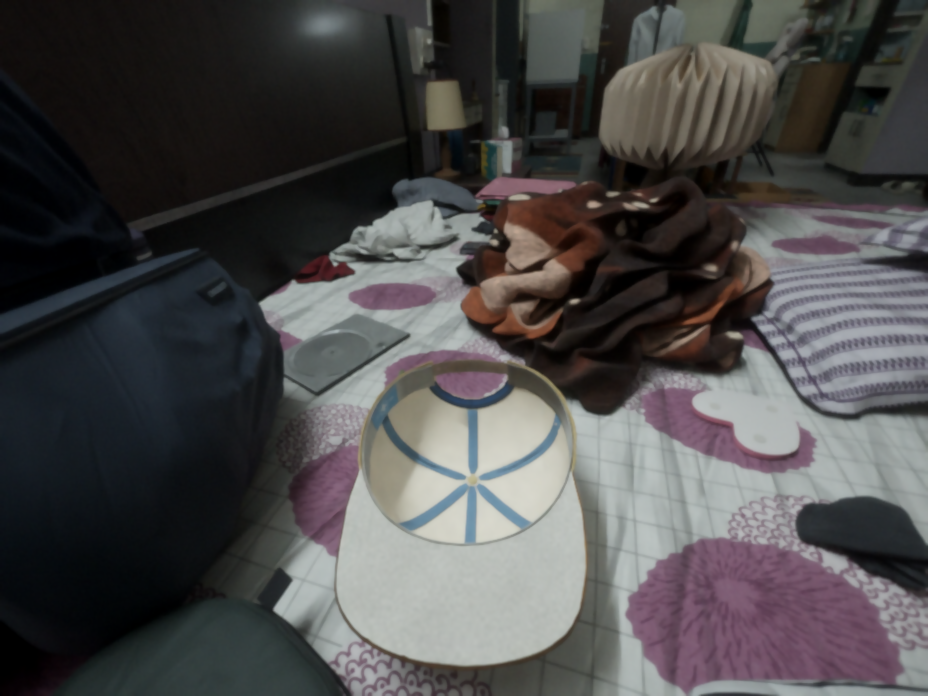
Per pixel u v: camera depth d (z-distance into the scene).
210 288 0.394
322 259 0.912
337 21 1.004
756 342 0.624
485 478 0.425
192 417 0.295
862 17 4.202
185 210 0.649
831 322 0.540
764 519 0.379
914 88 2.954
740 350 0.548
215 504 0.305
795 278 0.653
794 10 5.394
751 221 1.119
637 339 0.540
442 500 0.407
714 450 0.450
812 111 4.547
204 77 0.670
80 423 0.234
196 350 0.331
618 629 0.309
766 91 0.828
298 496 0.424
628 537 0.370
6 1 0.443
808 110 4.552
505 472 0.425
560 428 0.391
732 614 0.314
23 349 0.227
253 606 0.282
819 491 0.400
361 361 0.615
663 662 0.291
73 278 0.351
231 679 0.242
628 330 0.505
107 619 0.255
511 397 0.440
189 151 0.652
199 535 0.298
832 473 0.416
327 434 0.498
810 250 0.920
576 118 6.437
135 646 0.259
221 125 0.705
